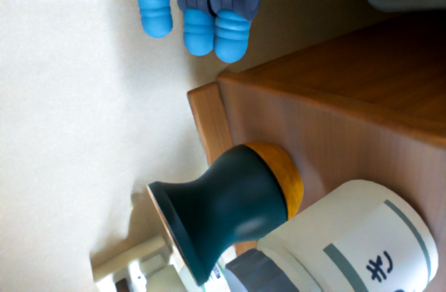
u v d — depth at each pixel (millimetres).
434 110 140
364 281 112
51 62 244
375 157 145
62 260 312
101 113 282
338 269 114
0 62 223
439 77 174
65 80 255
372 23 431
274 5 336
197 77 320
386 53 241
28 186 269
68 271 321
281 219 203
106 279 320
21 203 270
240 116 270
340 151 168
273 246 133
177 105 320
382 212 130
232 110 281
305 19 365
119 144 302
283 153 217
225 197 195
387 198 136
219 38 86
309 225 134
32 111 249
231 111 284
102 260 338
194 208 185
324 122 169
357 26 417
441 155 111
